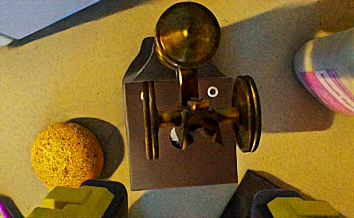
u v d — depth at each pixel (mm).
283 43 426
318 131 434
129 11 412
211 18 222
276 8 423
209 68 314
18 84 407
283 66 427
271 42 425
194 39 208
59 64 409
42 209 91
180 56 219
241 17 421
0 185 411
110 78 414
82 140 386
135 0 411
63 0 337
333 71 338
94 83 413
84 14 408
